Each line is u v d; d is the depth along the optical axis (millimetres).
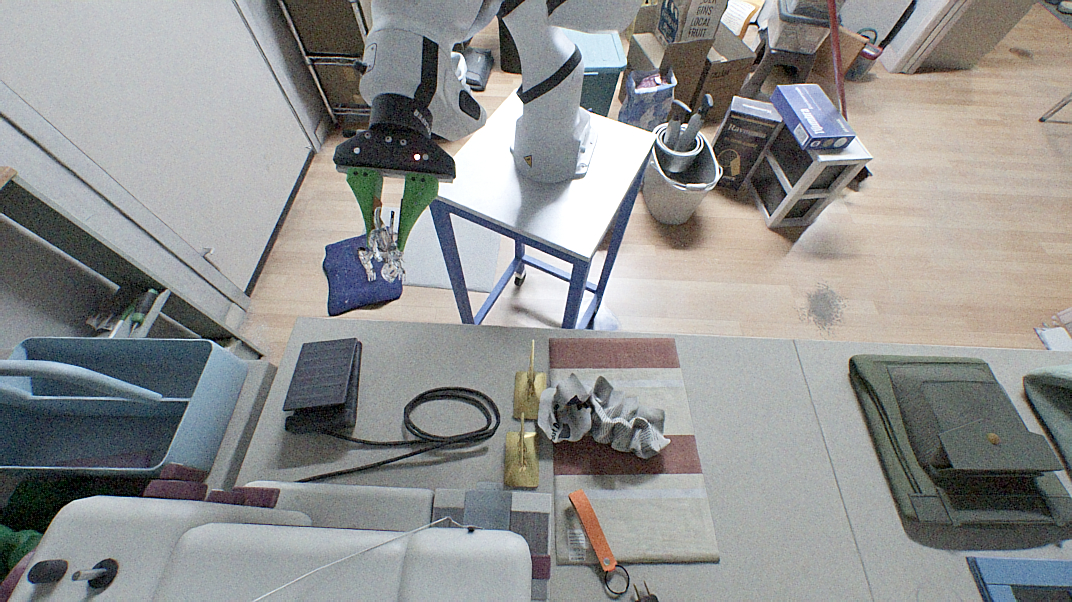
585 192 845
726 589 475
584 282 844
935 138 2338
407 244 1868
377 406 575
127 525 258
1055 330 1690
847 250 1907
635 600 468
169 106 1296
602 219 808
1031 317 1742
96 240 959
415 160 395
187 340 550
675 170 1905
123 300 1115
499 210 815
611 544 493
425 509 439
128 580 244
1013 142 2336
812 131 1598
